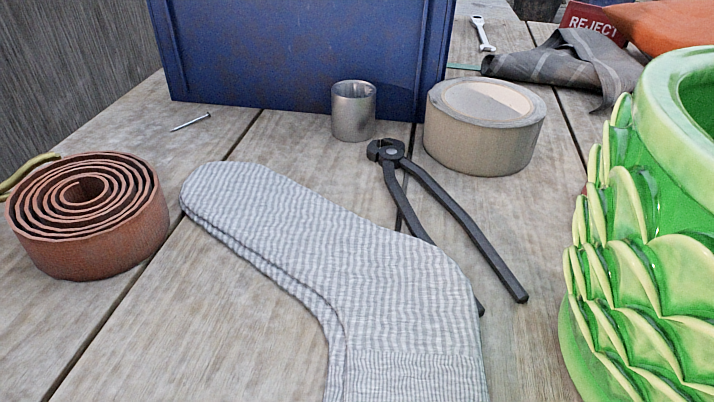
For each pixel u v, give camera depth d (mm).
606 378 198
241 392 224
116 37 1228
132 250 278
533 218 340
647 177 157
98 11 1149
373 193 357
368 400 215
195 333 250
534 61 523
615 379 180
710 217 134
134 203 282
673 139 141
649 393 173
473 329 249
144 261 292
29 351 236
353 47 409
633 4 573
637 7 567
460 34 678
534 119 363
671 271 145
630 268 156
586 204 211
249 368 234
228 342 246
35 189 287
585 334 200
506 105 419
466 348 239
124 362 234
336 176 374
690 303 142
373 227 314
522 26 724
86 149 393
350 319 251
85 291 270
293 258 287
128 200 285
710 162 128
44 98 1012
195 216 321
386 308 258
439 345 240
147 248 288
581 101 507
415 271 281
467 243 315
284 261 284
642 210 152
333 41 408
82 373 228
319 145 411
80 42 1102
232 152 398
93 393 220
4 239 301
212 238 310
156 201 291
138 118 440
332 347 241
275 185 347
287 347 245
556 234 326
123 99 471
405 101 437
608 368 181
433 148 394
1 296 264
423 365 230
